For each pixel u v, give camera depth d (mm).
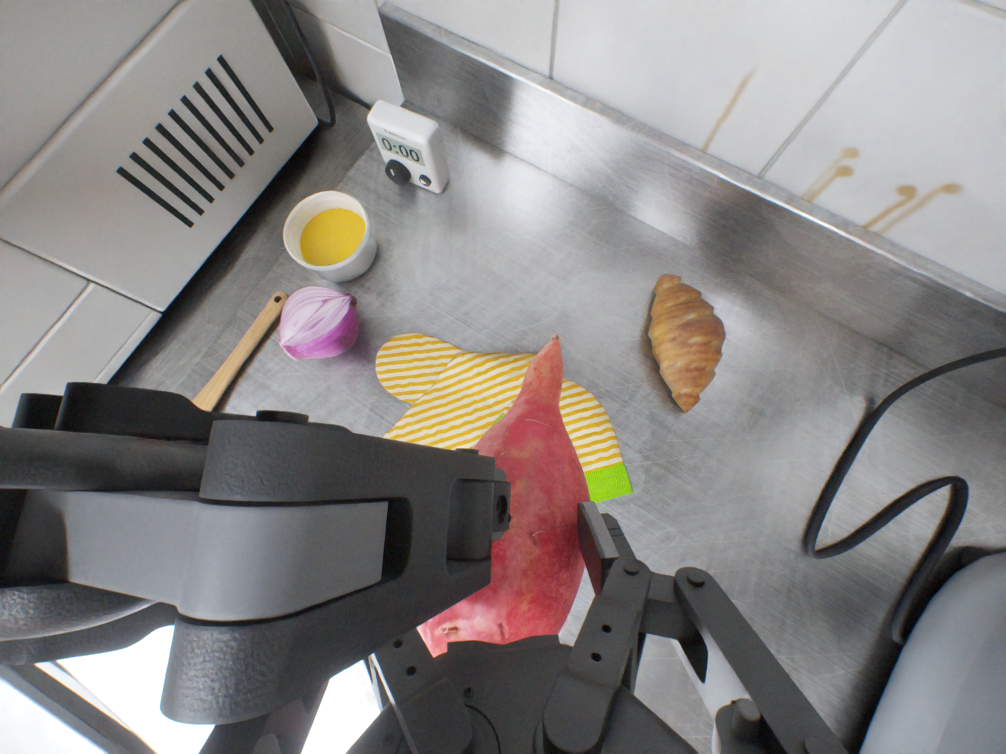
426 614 58
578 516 179
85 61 328
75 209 373
